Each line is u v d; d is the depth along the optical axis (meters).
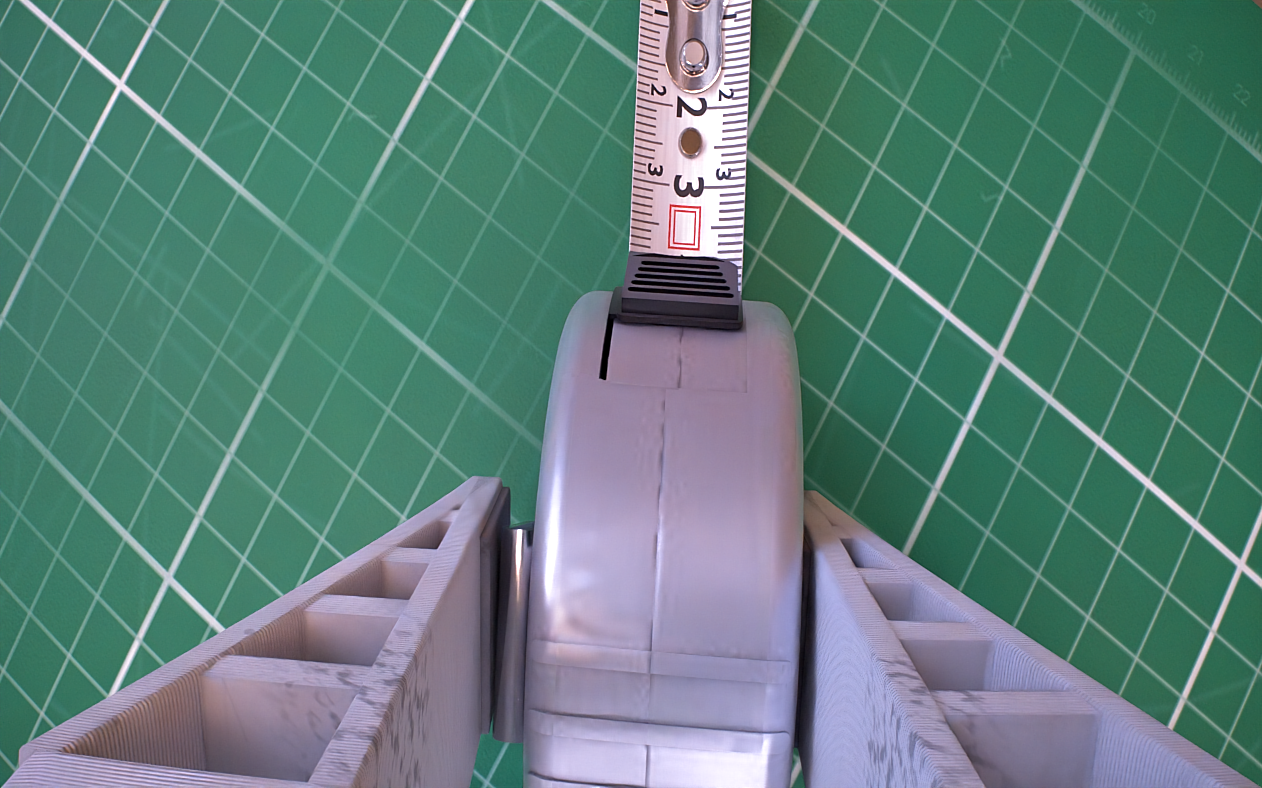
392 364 0.177
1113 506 0.166
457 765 0.100
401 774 0.074
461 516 0.115
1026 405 0.169
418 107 0.181
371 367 0.178
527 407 0.175
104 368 0.181
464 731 0.104
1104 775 0.072
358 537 0.175
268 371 0.179
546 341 0.176
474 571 0.109
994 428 0.169
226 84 0.185
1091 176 0.172
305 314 0.179
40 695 0.177
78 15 0.189
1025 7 0.175
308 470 0.177
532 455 0.174
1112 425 0.167
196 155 0.184
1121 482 0.166
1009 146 0.173
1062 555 0.166
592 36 0.180
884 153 0.175
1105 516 0.166
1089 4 0.174
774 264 0.174
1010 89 0.174
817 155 0.175
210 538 0.177
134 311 0.182
